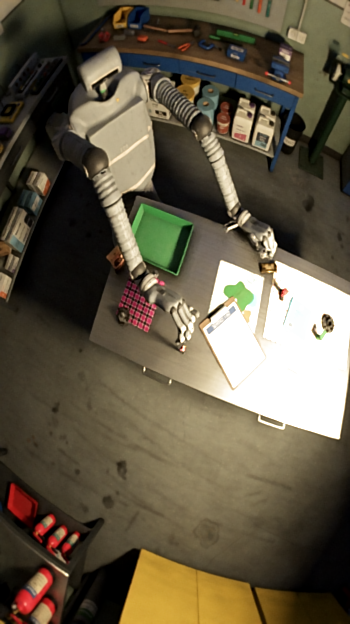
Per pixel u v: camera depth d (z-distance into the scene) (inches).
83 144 33.00
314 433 73.42
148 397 77.00
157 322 48.19
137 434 74.39
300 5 53.57
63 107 102.03
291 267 50.56
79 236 89.80
